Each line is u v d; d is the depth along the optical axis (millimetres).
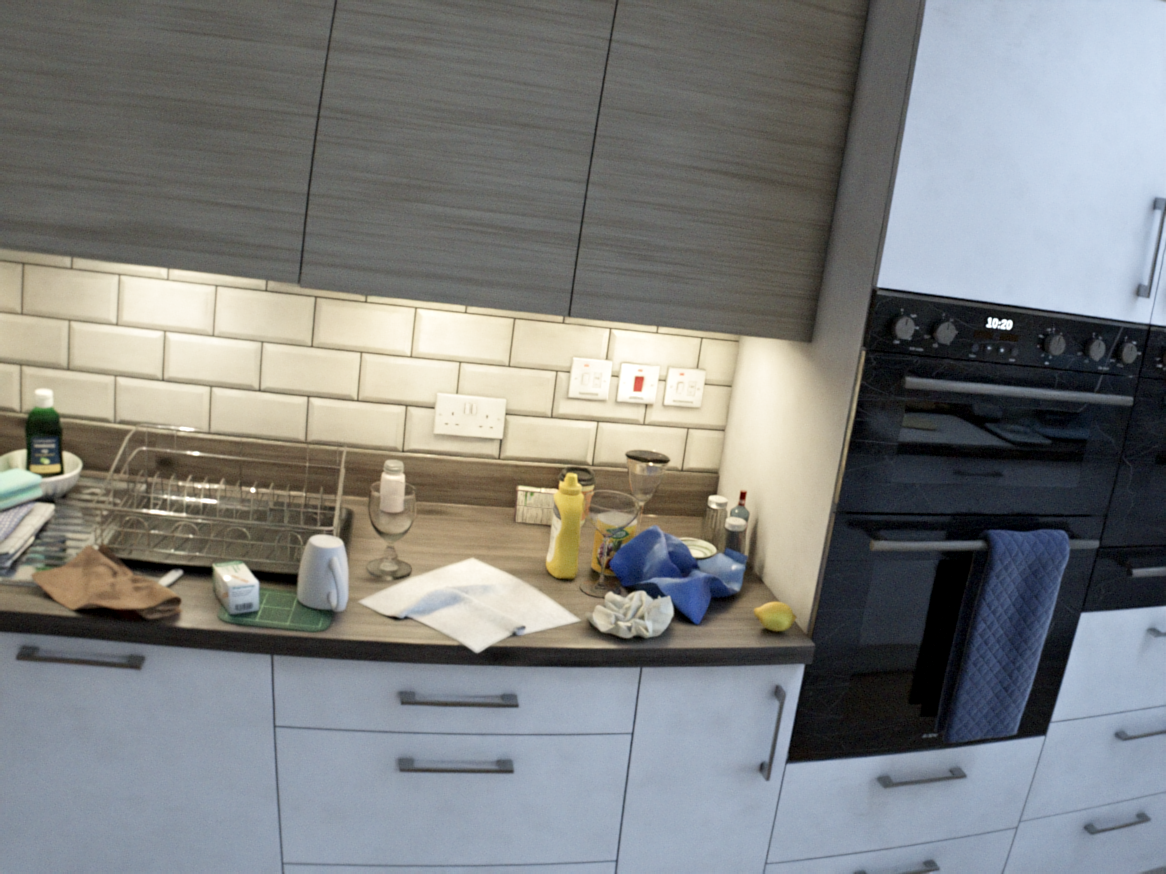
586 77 1567
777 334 1776
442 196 1519
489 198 1548
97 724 1251
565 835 1579
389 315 1880
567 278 1619
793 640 1661
